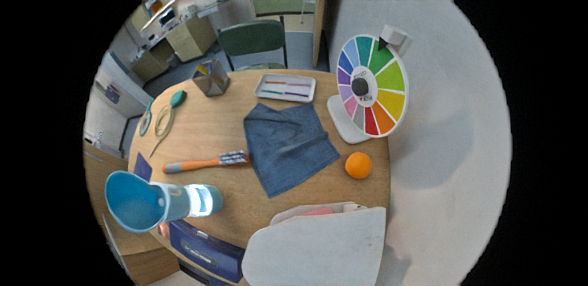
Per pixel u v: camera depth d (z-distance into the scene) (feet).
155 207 0.360
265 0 5.481
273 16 6.903
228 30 1.497
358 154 0.846
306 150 1.003
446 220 0.286
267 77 1.232
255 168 0.964
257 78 1.254
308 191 0.923
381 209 0.451
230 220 0.845
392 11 0.532
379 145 1.025
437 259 0.199
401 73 0.371
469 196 0.180
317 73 1.269
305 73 1.267
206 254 0.582
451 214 0.266
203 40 4.375
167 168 0.887
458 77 0.230
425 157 0.576
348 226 0.435
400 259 0.495
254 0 5.330
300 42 5.219
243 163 0.956
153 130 1.105
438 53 0.312
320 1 1.916
